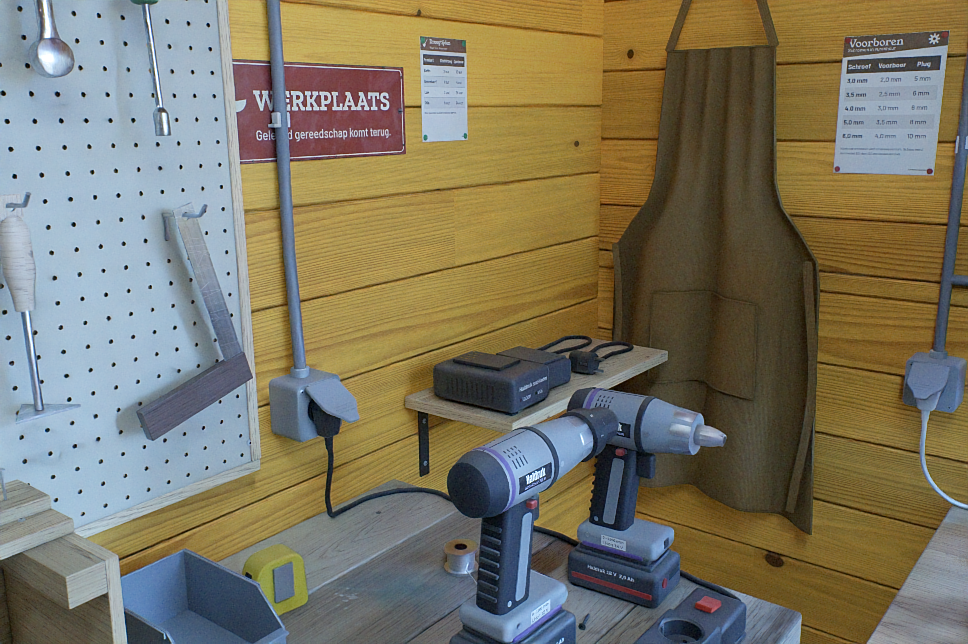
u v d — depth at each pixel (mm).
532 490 804
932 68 1344
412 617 979
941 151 1359
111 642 746
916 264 1409
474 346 1475
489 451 785
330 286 1203
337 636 946
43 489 901
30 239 814
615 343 1626
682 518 1752
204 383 982
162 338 984
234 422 1077
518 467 785
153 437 941
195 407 977
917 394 1336
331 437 1141
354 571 1078
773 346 1531
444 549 1070
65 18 858
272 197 1107
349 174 1204
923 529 1478
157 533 1040
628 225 1658
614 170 1703
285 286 1142
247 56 1053
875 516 1523
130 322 952
